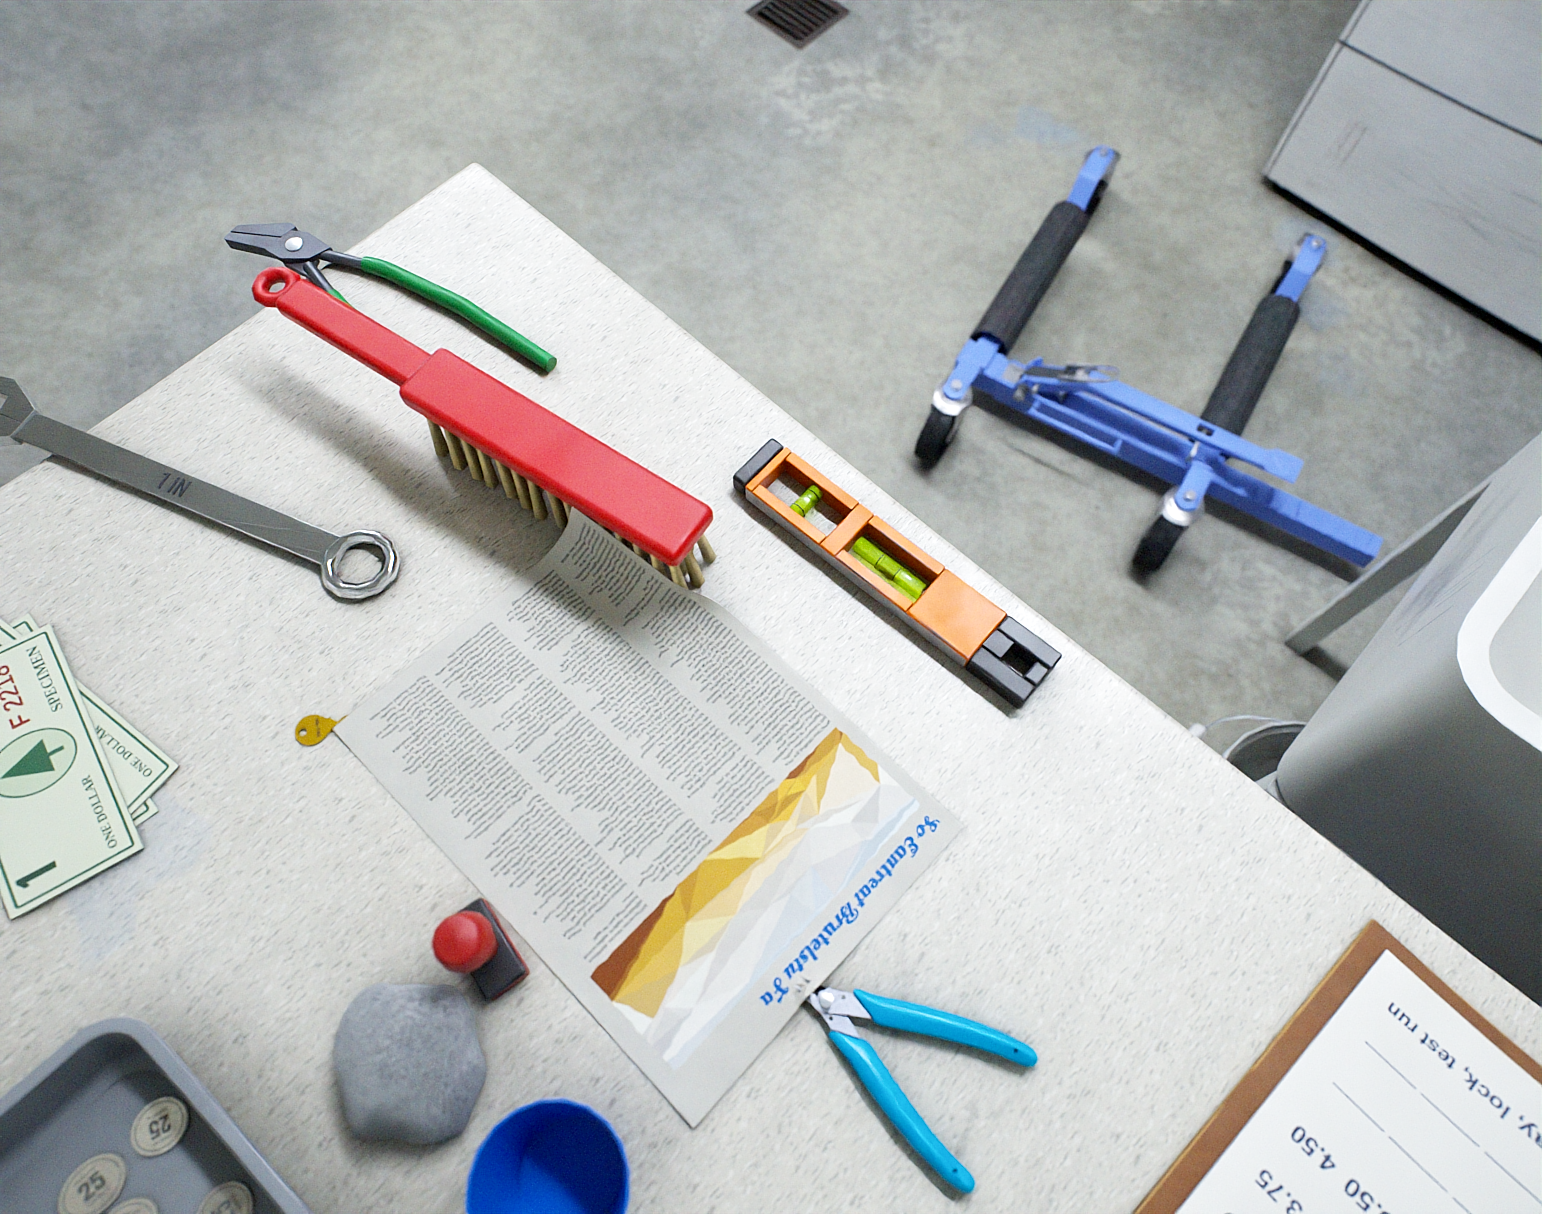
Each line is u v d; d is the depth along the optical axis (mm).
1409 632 869
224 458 647
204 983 527
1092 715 593
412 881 549
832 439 1718
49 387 1721
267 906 542
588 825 562
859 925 544
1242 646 1587
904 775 576
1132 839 566
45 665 587
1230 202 1936
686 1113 507
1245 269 1874
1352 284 1866
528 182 1918
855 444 1715
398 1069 484
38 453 1672
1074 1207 497
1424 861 845
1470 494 1180
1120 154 1977
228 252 1839
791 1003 523
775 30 2089
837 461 656
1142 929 548
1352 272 1877
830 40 2080
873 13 2113
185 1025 519
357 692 589
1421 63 1619
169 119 1956
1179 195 1940
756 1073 516
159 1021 520
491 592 615
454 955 477
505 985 519
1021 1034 526
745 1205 494
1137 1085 518
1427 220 1770
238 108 1973
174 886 545
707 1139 504
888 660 604
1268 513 1597
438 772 570
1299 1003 535
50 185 1884
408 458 650
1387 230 1830
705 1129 506
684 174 1935
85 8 2046
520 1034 521
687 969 534
